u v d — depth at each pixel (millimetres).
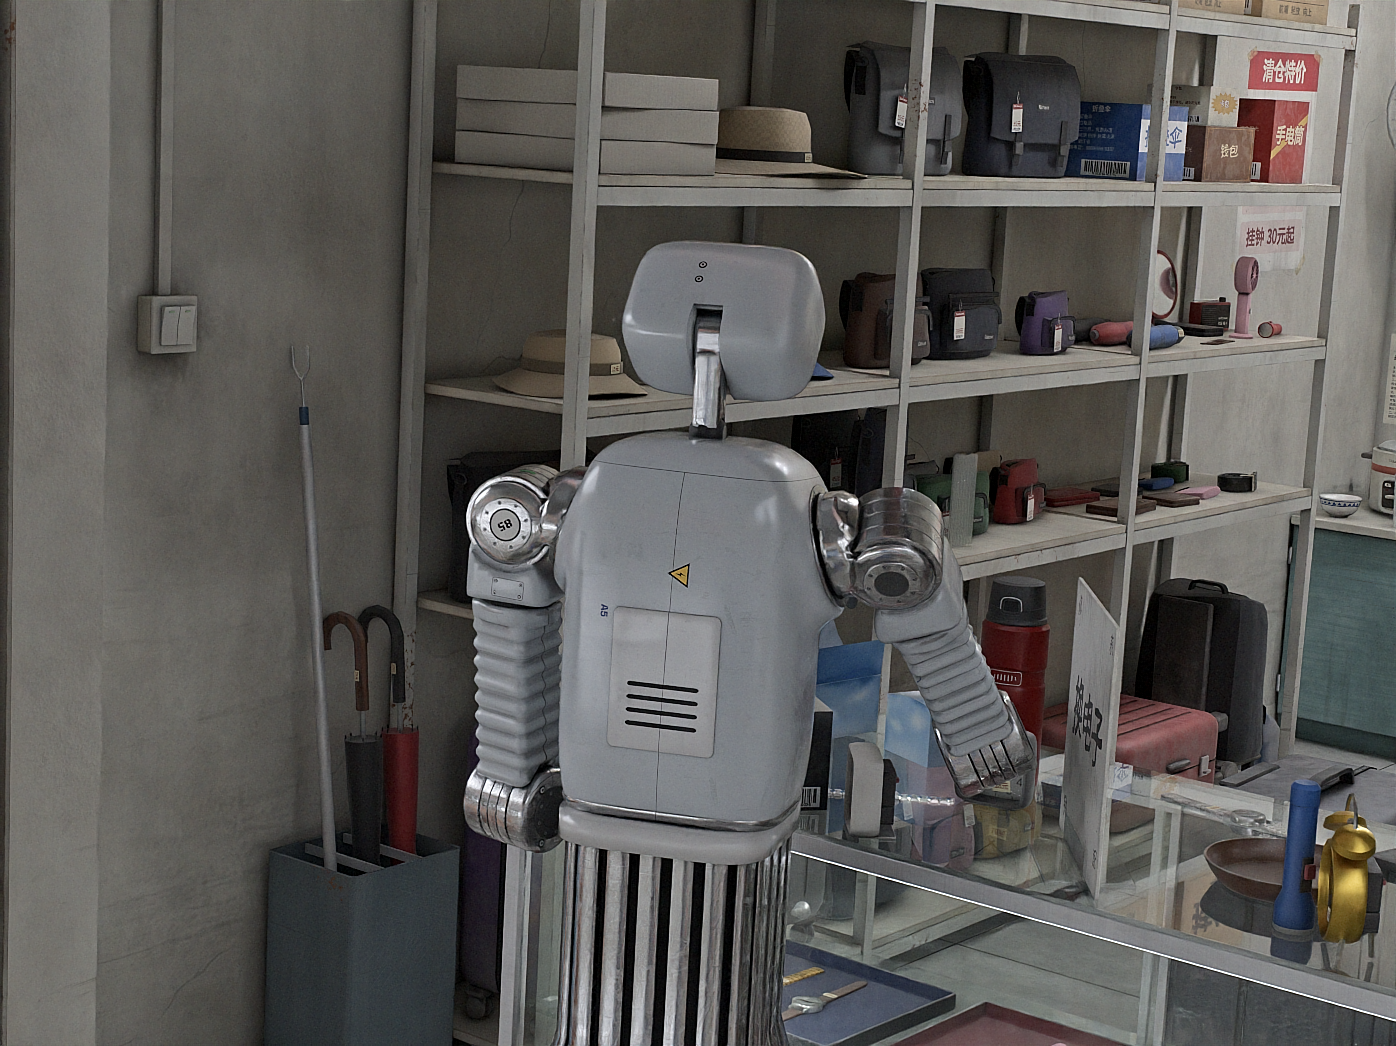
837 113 5296
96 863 3835
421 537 4500
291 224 4155
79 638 3748
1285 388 7156
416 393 4382
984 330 5351
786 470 2442
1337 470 7510
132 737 4049
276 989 4304
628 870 2474
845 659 3154
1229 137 5959
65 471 3684
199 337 4038
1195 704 6426
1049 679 6343
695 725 2441
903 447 4919
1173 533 5858
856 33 5308
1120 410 6429
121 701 4020
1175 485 6343
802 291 2474
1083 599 2723
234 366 4103
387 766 4354
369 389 4348
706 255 2507
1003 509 5594
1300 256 7107
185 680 4118
